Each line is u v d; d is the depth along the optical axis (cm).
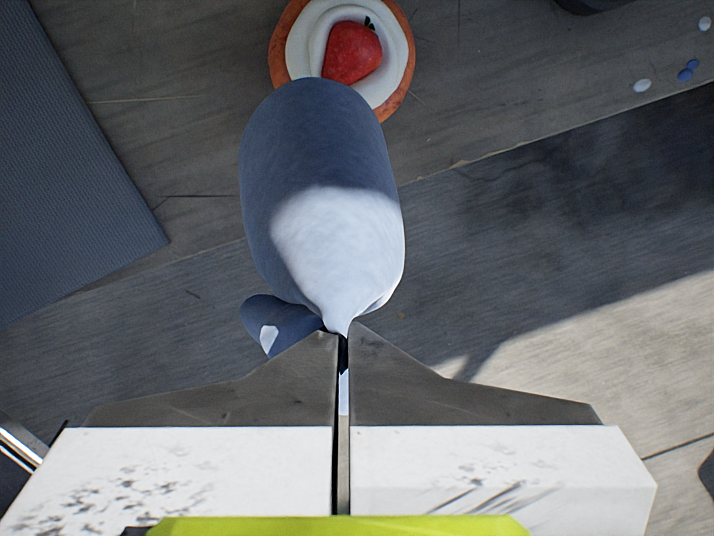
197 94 32.3
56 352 123.1
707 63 35.6
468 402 8.7
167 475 7.0
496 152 35.4
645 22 34.4
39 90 30.9
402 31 27.4
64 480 6.9
